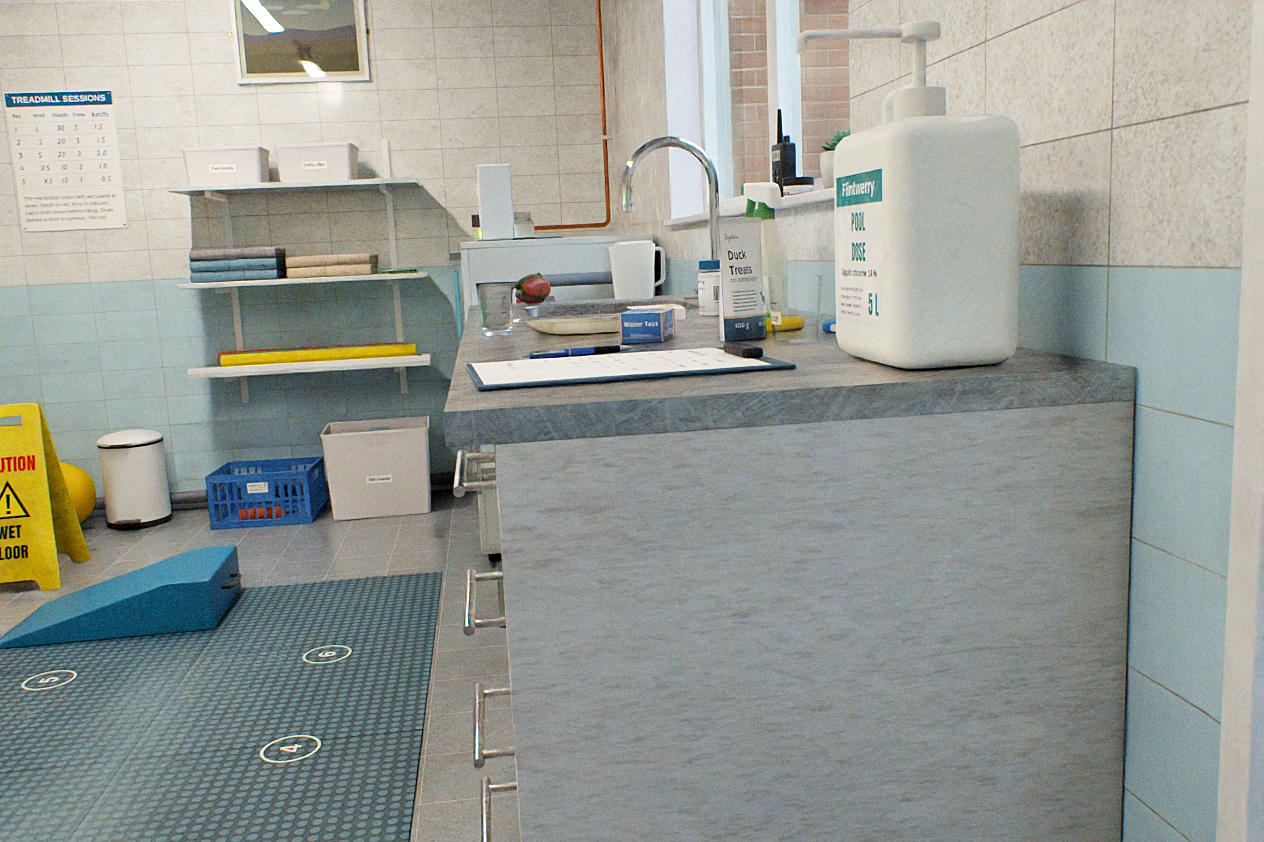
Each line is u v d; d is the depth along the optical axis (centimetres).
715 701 94.8
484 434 88.3
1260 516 80.9
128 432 431.9
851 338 109.6
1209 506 87.1
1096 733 100.6
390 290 461.1
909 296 97.7
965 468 94.7
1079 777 101.1
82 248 441.4
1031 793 100.6
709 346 133.5
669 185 321.5
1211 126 83.9
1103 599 98.5
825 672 95.8
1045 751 100.1
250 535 411.6
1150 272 92.8
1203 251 85.8
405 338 465.1
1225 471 84.9
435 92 451.2
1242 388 81.8
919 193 96.2
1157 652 95.4
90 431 452.9
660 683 93.8
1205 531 87.8
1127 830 102.0
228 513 443.5
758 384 95.5
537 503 89.8
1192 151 86.3
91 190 437.9
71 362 447.6
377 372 465.6
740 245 138.6
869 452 93.2
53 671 278.0
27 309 442.1
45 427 363.0
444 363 469.0
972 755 99.1
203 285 418.9
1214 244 84.4
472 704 247.0
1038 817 101.1
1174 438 91.0
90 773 220.4
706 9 308.5
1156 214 91.4
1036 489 95.9
